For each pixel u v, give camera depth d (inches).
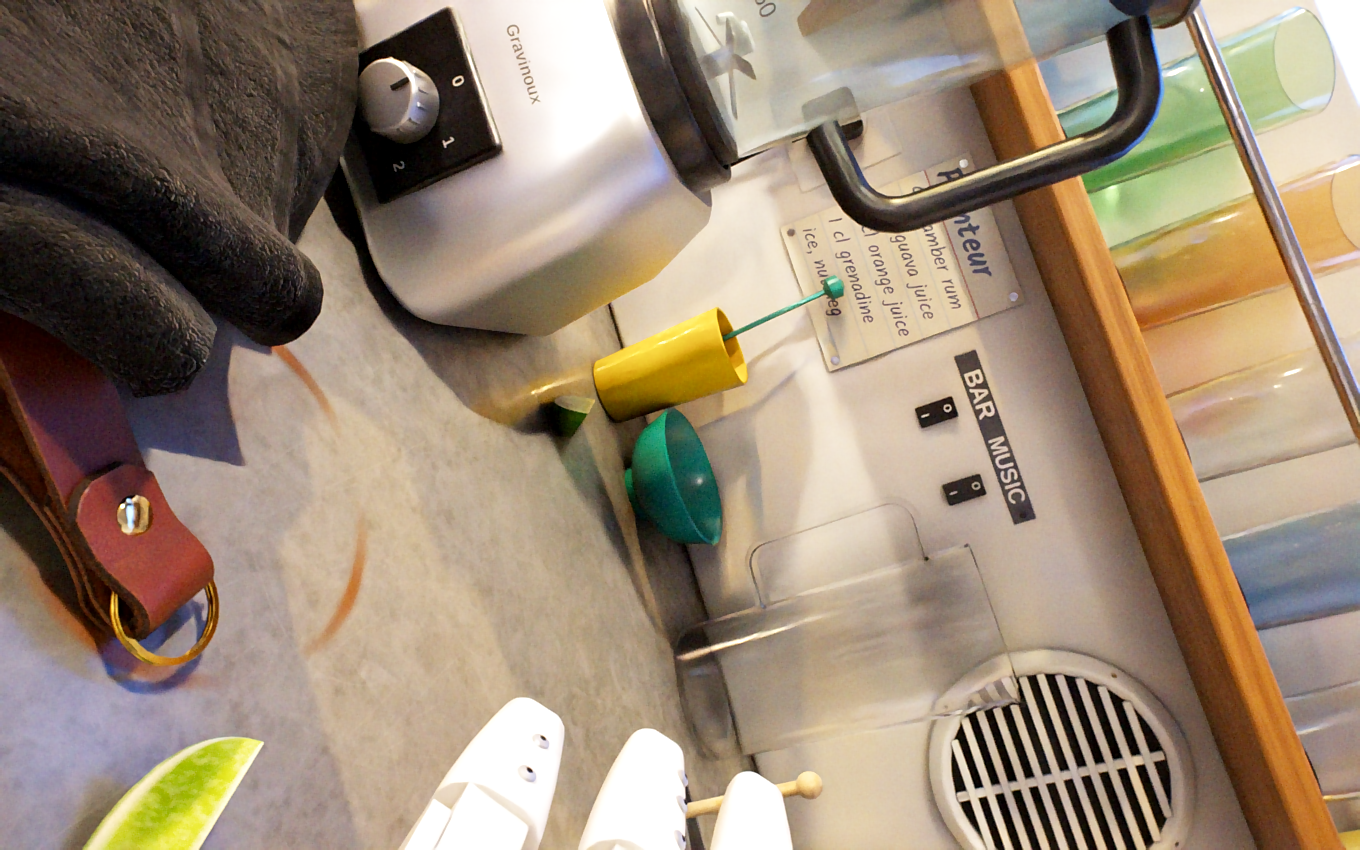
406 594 12.92
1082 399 23.15
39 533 8.10
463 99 13.82
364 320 14.25
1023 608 23.50
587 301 18.59
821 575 25.06
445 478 14.99
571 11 14.09
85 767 7.81
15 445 7.74
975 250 23.89
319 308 9.69
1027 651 23.28
